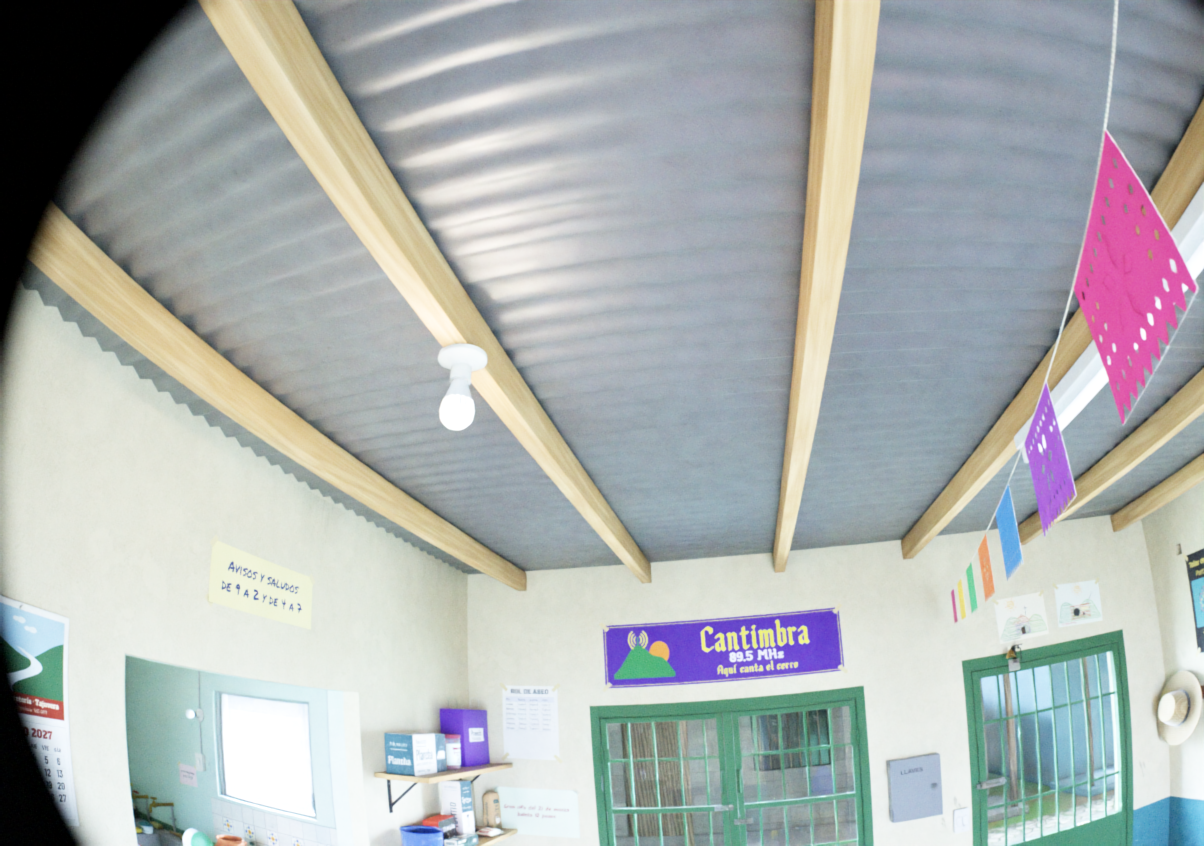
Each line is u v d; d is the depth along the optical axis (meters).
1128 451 1.873
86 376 0.880
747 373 1.416
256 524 1.556
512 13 0.550
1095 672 8.289
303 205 0.777
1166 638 2.653
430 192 0.803
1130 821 2.416
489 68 0.624
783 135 0.768
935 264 1.055
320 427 1.473
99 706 0.833
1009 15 0.533
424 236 0.865
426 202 0.838
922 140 0.771
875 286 1.116
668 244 0.989
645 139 0.770
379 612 2.237
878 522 2.679
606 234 0.971
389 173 0.737
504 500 2.108
